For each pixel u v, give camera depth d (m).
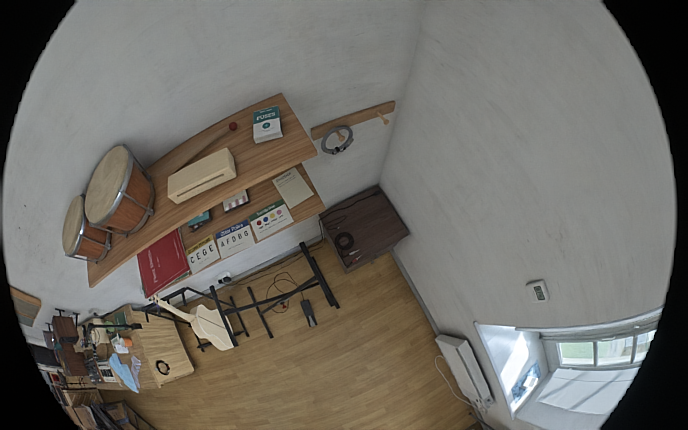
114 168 0.326
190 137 0.549
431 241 1.245
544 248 0.489
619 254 0.190
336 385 1.592
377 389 1.568
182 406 1.341
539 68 0.278
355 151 1.101
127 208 0.364
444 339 1.416
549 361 0.813
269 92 0.577
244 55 0.428
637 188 0.112
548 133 0.353
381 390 1.562
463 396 1.456
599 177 0.235
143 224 0.440
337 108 0.777
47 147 0.148
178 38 0.283
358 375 1.628
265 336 1.756
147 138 0.445
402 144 1.081
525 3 0.180
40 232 0.217
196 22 0.276
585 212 0.306
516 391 0.799
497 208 0.660
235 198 0.830
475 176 0.708
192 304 1.828
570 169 0.324
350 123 0.862
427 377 1.586
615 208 0.198
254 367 1.636
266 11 0.344
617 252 0.198
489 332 1.003
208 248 0.772
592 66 0.127
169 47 0.287
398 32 0.545
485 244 0.793
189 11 0.240
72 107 0.174
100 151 0.342
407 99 0.855
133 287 1.024
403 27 0.529
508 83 0.396
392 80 0.755
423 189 1.095
